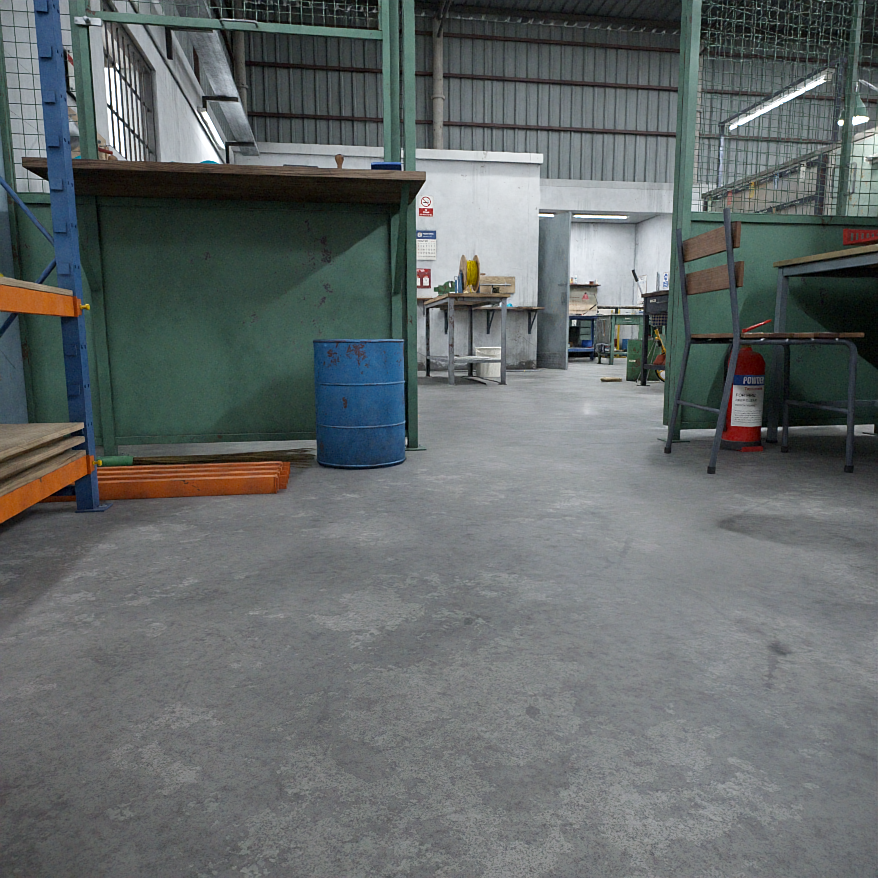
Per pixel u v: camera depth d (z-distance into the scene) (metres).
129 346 2.515
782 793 0.665
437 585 1.228
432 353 9.405
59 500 1.870
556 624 1.059
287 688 0.868
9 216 2.371
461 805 0.650
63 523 1.652
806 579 1.251
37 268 2.426
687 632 1.029
